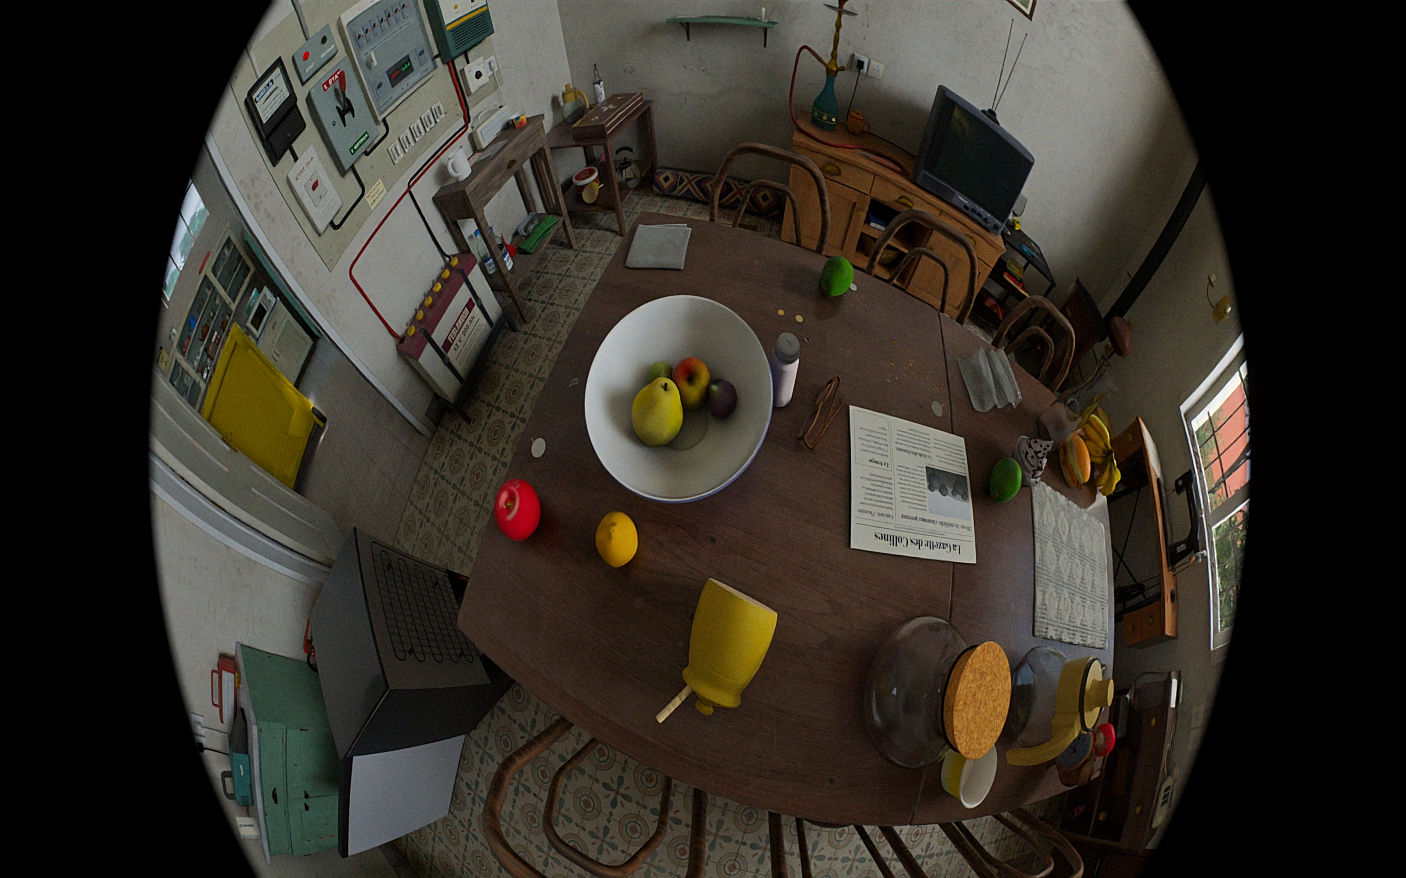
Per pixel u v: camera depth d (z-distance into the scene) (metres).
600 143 1.396
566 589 0.454
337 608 0.471
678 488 0.456
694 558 0.468
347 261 0.686
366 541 0.595
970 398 0.552
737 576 0.457
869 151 1.238
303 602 0.608
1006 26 0.440
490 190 1.106
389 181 0.751
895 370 0.576
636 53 1.395
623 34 1.297
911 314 0.632
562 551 0.474
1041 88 0.517
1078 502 0.443
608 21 1.230
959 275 1.320
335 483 1.357
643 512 0.494
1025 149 0.653
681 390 0.493
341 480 1.364
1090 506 0.433
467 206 1.057
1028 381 0.572
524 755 0.409
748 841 0.827
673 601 0.447
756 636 0.339
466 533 1.252
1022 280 1.320
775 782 0.351
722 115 1.623
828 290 0.603
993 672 0.212
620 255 0.706
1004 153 0.732
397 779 0.520
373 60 0.355
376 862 0.428
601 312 0.641
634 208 2.019
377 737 0.434
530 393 1.499
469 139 1.093
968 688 0.212
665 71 1.468
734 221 0.870
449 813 0.777
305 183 0.334
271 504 0.603
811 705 0.387
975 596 0.414
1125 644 0.407
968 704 0.206
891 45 0.915
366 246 0.753
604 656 0.420
